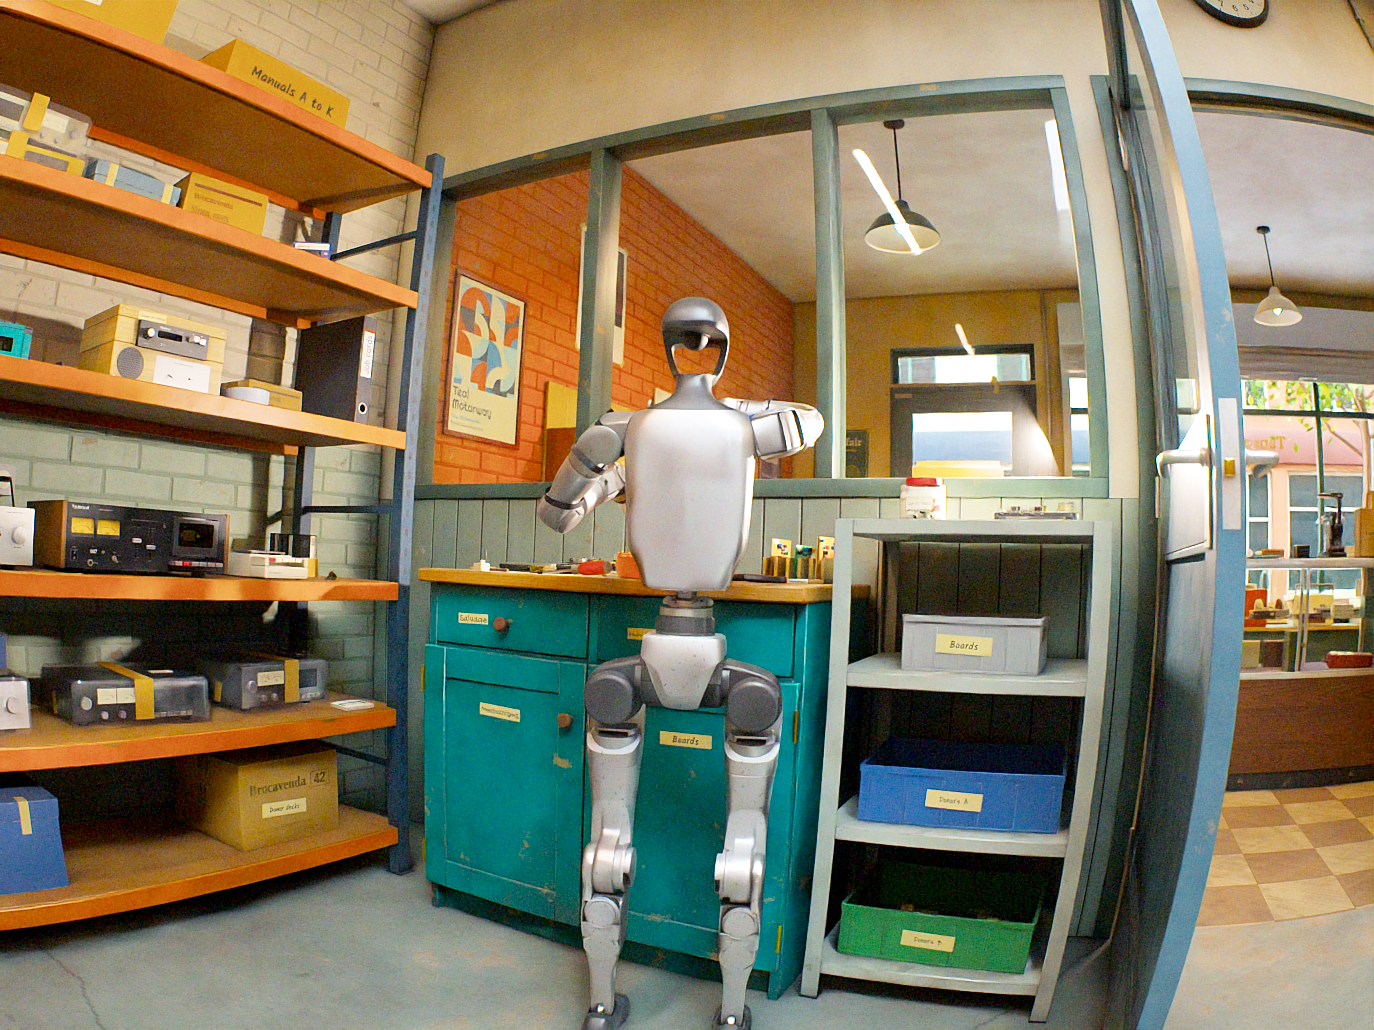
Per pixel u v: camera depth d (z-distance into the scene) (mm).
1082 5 1754
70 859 1449
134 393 1469
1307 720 2503
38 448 1676
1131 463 1709
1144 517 1677
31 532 1278
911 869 1781
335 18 2420
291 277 1998
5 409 1543
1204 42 1579
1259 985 1146
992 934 1402
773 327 6082
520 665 1814
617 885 1360
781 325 6223
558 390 3659
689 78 2318
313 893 1898
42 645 1680
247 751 1924
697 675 1338
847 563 1559
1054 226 4431
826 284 2082
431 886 1934
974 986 1361
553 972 1621
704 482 1344
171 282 1965
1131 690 1672
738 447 1343
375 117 2652
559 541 2413
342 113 2019
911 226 3564
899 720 1931
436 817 1905
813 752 1611
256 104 1670
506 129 2635
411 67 2780
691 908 1592
